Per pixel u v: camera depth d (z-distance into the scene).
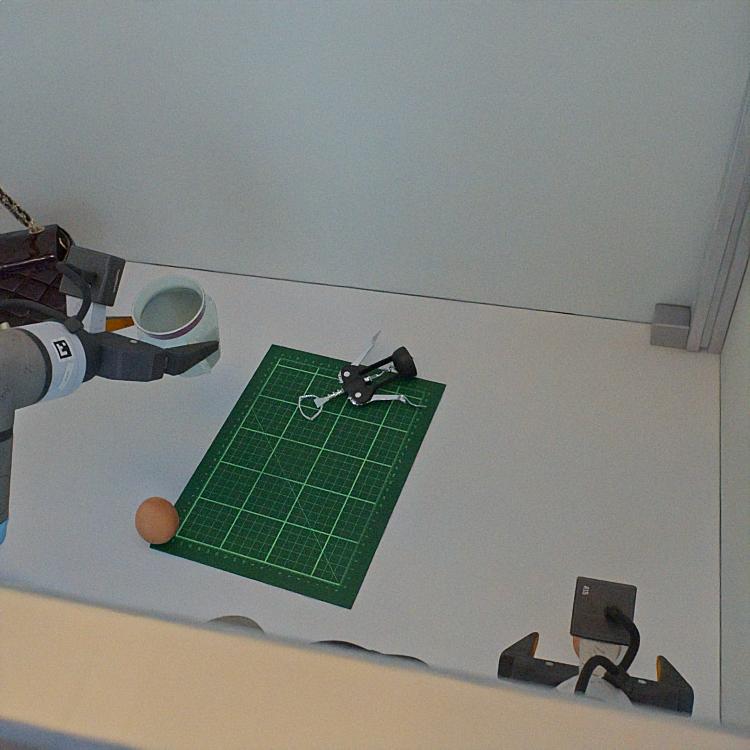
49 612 0.096
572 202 1.060
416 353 1.149
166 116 1.103
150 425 1.096
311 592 0.935
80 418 1.109
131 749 0.086
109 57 1.062
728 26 0.879
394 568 0.951
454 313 1.192
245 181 1.147
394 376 1.096
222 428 1.082
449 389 1.107
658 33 0.899
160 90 1.079
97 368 0.816
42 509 1.024
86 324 0.813
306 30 0.982
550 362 1.127
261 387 1.121
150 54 1.047
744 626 0.788
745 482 0.867
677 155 0.987
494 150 1.034
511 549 0.959
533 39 0.932
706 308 1.073
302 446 1.058
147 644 0.093
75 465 1.062
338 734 0.086
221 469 1.043
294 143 1.089
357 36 0.973
